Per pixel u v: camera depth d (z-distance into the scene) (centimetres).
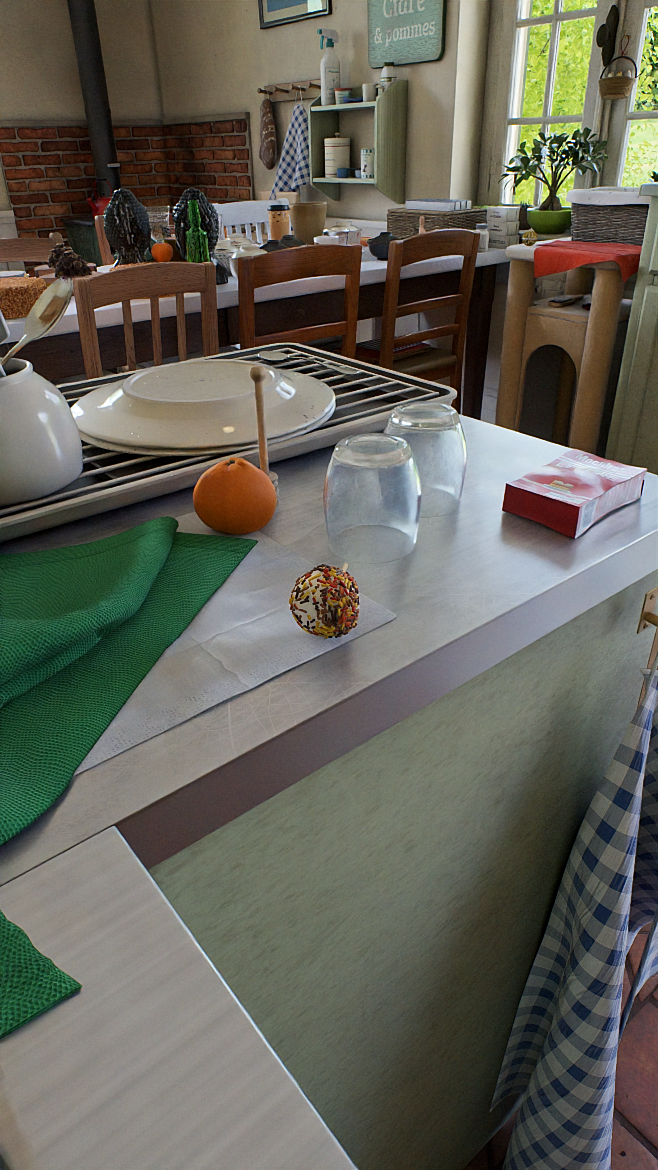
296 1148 21.2
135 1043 23.8
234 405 65.4
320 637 43.0
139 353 204.4
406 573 49.4
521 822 61.9
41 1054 23.6
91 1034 24.1
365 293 245.1
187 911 38.7
